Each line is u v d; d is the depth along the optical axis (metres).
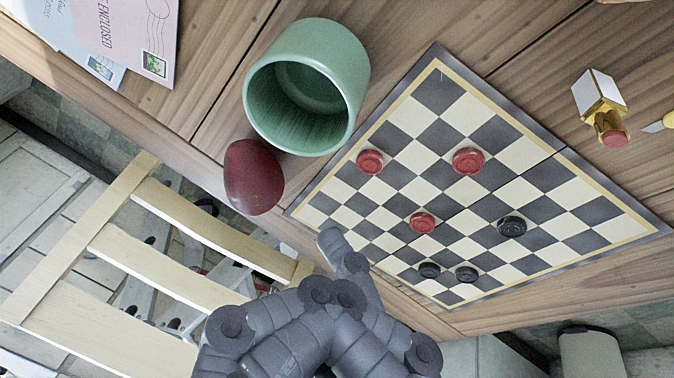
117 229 0.628
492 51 0.287
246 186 0.383
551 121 0.314
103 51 0.377
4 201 1.531
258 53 0.342
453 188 0.389
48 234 1.566
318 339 0.124
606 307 0.465
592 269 0.424
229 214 1.907
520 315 0.527
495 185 0.372
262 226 0.542
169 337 0.613
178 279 0.651
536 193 0.365
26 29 0.398
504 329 0.564
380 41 0.305
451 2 0.271
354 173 0.412
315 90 0.339
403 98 0.331
